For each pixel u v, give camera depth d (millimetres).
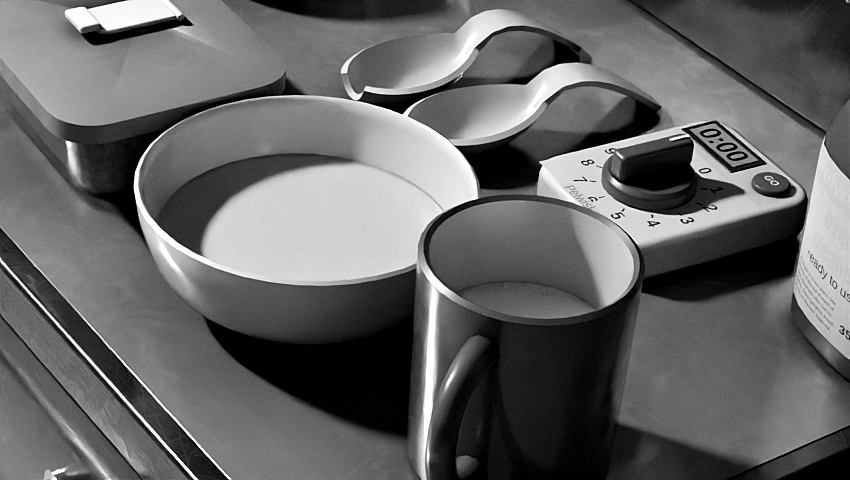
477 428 806
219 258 908
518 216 843
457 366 770
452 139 1010
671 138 978
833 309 909
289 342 883
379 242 925
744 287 965
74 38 986
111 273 940
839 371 915
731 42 1113
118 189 983
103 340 903
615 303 787
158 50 982
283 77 979
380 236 929
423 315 805
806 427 889
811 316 926
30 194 985
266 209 939
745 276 972
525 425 801
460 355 775
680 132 1025
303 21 1131
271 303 861
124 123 937
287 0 1148
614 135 1061
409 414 843
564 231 844
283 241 921
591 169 993
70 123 932
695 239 960
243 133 965
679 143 977
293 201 946
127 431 876
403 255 919
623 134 1063
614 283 834
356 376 895
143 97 950
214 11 1016
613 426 830
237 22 1010
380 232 931
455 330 789
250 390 882
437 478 778
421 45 1086
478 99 1050
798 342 935
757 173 1001
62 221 969
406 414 877
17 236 958
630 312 797
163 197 935
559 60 1117
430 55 1087
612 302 789
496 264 854
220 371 891
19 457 996
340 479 842
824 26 1054
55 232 962
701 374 912
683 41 1142
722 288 964
